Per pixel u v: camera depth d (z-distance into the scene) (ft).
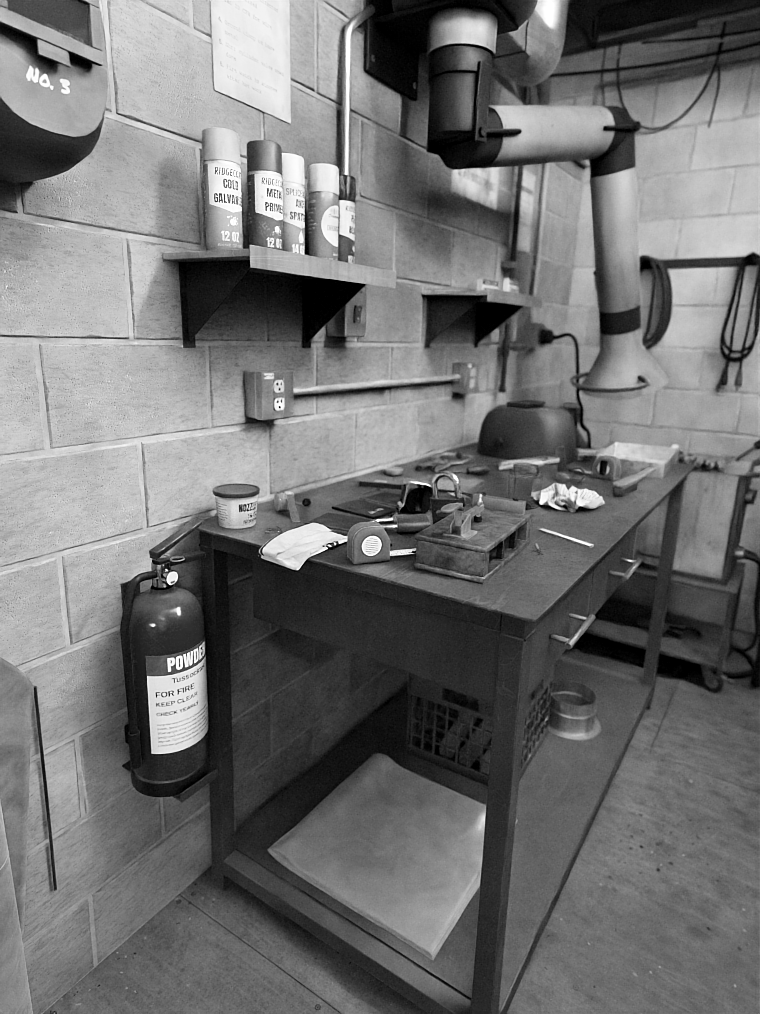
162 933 4.691
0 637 3.484
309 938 4.679
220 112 4.106
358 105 5.205
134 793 4.445
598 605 4.724
